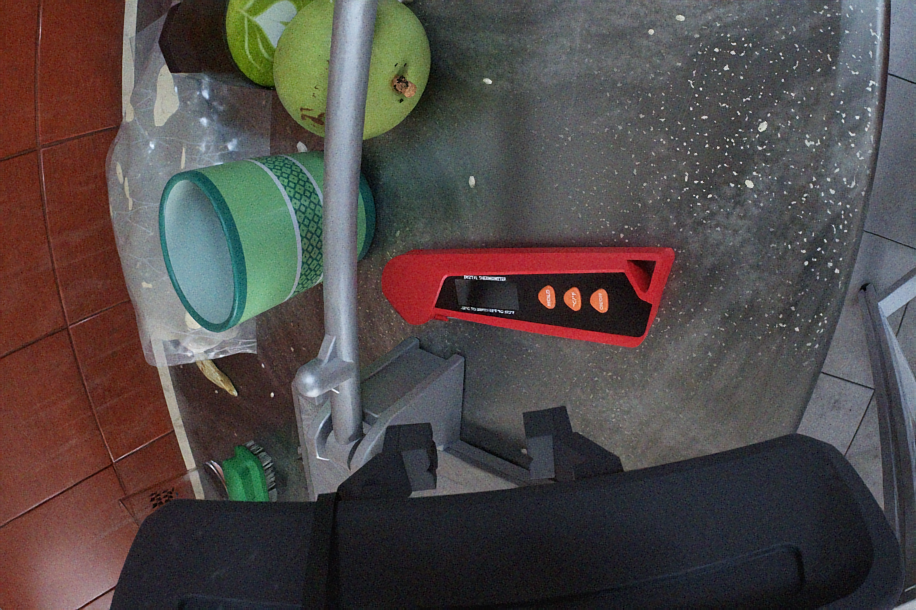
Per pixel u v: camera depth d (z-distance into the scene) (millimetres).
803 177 197
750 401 240
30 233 426
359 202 318
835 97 176
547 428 169
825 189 192
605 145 244
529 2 238
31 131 394
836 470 110
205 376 558
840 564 84
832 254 198
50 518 485
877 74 163
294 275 285
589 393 291
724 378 246
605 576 103
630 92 229
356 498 146
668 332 256
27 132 390
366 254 350
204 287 304
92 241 502
